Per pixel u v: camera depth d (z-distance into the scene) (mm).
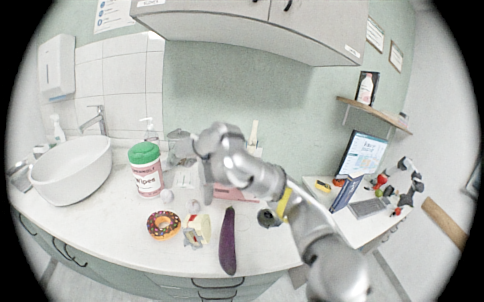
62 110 460
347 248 123
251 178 229
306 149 891
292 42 397
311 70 663
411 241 639
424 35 405
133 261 235
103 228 270
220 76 625
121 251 243
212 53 569
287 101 729
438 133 510
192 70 590
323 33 310
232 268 264
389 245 871
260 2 259
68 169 362
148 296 493
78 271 378
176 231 329
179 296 460
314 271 116
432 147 577
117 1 318
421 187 463
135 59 496
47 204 205
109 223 293
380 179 867
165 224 360
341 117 822
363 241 496
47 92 299
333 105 775
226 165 188
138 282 353
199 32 414
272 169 239
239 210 468
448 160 411
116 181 448
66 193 227
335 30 305
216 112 702
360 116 842
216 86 644
